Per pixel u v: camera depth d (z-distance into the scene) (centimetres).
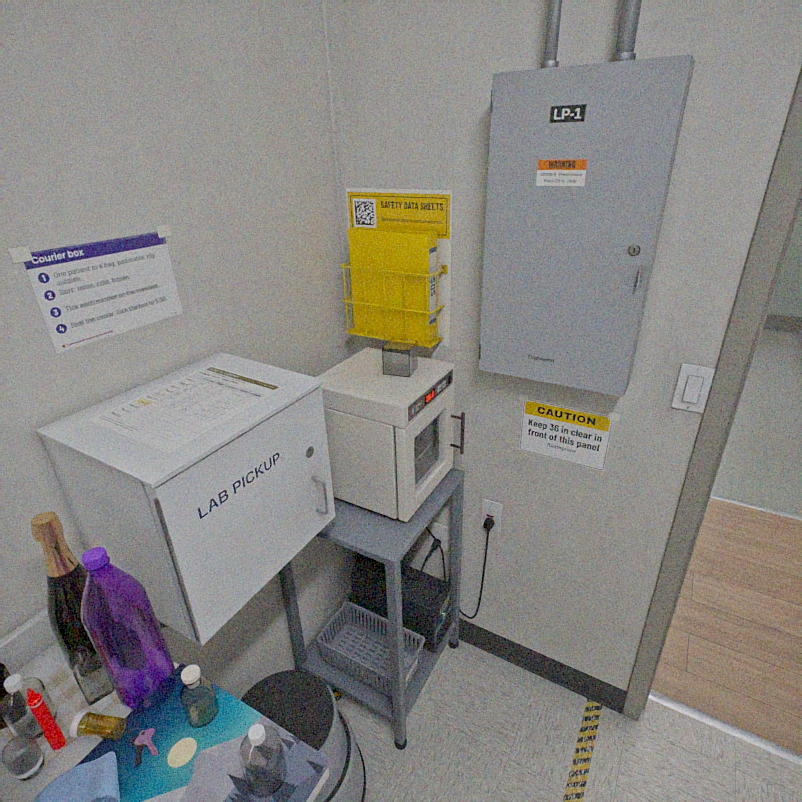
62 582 82.6
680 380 118.6
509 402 144.3
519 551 165.1
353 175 139.6
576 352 118.6
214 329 115.9
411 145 128.1
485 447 154.9
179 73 96.5
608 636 161.1
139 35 89.0
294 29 118.5
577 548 153.2
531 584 168.3
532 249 114.0
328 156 137.5
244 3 105.7
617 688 167.7
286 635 167.6
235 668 147.9
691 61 89.5
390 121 128.3
